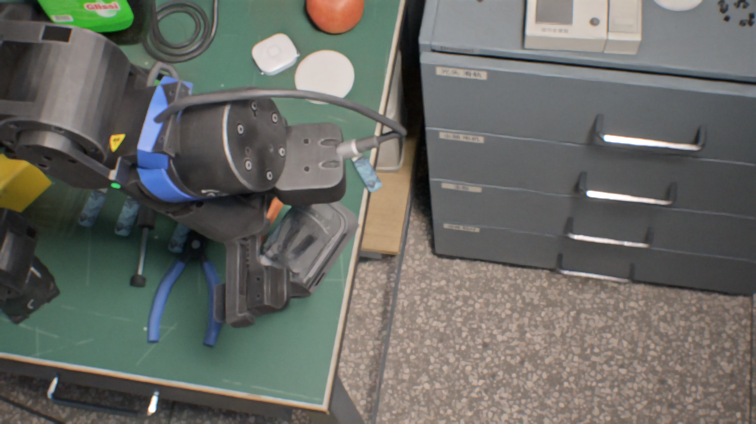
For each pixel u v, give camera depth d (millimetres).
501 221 1437
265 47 996
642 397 1560
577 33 984
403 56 1872
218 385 865
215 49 1018
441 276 1677
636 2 994
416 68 1648
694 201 1252
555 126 1127
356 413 1195
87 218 938
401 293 1670
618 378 1576
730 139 1082
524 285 1657
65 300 913
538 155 1206
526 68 1027
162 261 921
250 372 868
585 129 1121
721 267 1455
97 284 917
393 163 1527
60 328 902
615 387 1570
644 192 1253
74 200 957
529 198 1338
